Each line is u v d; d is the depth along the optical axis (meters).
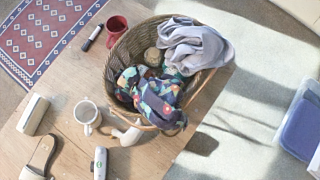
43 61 1.750
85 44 0.985
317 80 1.790
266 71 1.791
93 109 0.922
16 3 1.920
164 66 0.924
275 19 1.939
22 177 0.788
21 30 1.828
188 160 1.587
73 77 0.963
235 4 1.962
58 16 1.871
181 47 0.800
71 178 0.849
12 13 1.880
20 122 0.817
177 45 0.871
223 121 1.670
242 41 1.858
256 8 1.962
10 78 1.709
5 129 0.888
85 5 1.905
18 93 1.677
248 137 1.642
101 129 0.907
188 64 0.820
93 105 0.867
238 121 1.673
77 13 1.881
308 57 1.847
